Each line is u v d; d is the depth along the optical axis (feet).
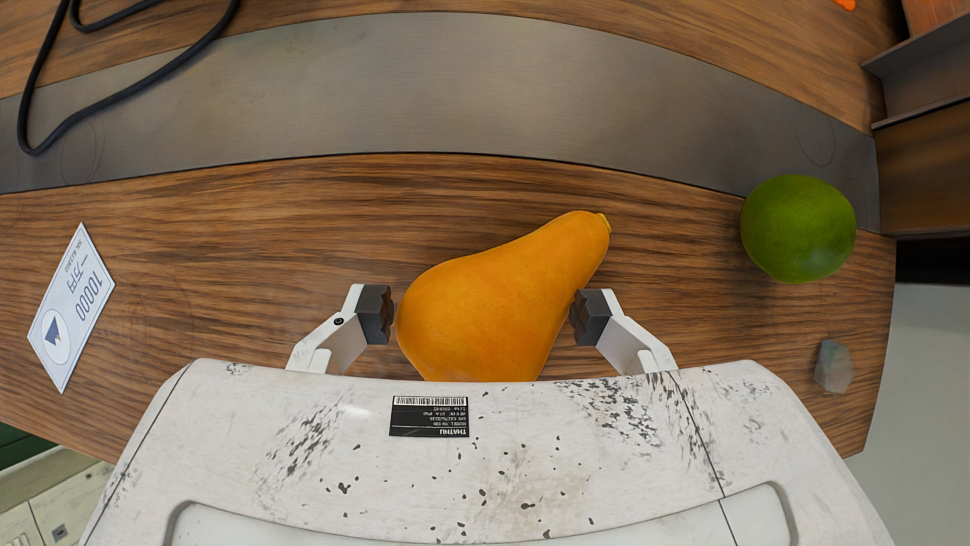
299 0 0.501
